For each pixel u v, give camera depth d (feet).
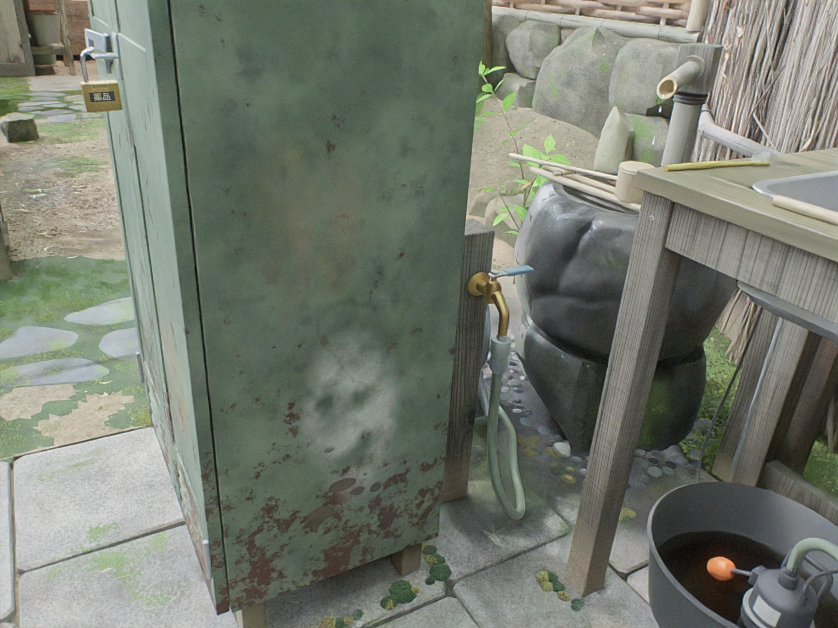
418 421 3.481
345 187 2.731
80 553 4.098
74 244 8.410
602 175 4.880
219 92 2.347
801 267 2.471
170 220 2.478
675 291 4.529
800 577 3.664
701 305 4.610
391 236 2.935
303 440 3.166
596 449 3.619
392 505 3.648
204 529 3.194
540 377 5.320
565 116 10.189
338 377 3.112
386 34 2.551
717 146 7.042
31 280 7.411
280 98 2.458
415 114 2.748
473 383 4.273
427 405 3.464
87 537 4.192
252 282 2.706
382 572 4.072
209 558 3.177
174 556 4.094
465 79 2.792
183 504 3.899
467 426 4.413
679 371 5.088
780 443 4.400
